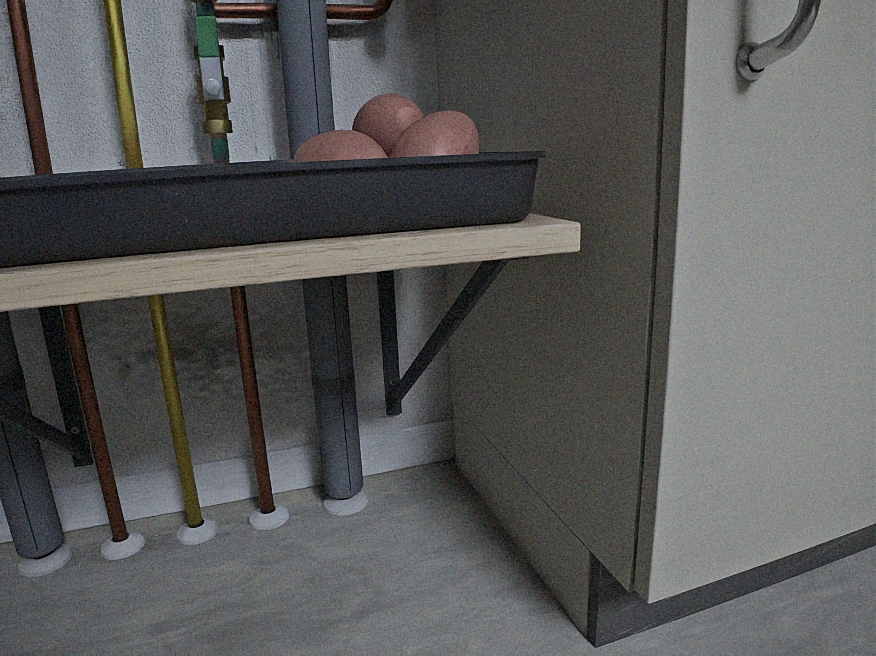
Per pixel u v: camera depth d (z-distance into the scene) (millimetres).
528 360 548
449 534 655
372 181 327
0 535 650
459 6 597
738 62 325
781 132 349
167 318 660
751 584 540
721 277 360
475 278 433
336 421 667
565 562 524
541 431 540
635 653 486
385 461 783
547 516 549
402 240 327
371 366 752
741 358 382
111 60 531
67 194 281
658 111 341
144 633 524
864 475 459
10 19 494
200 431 703
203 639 517
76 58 571
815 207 372
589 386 452
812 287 388
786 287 380
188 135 622
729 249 357
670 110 333
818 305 394
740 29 322
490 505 692
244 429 720
